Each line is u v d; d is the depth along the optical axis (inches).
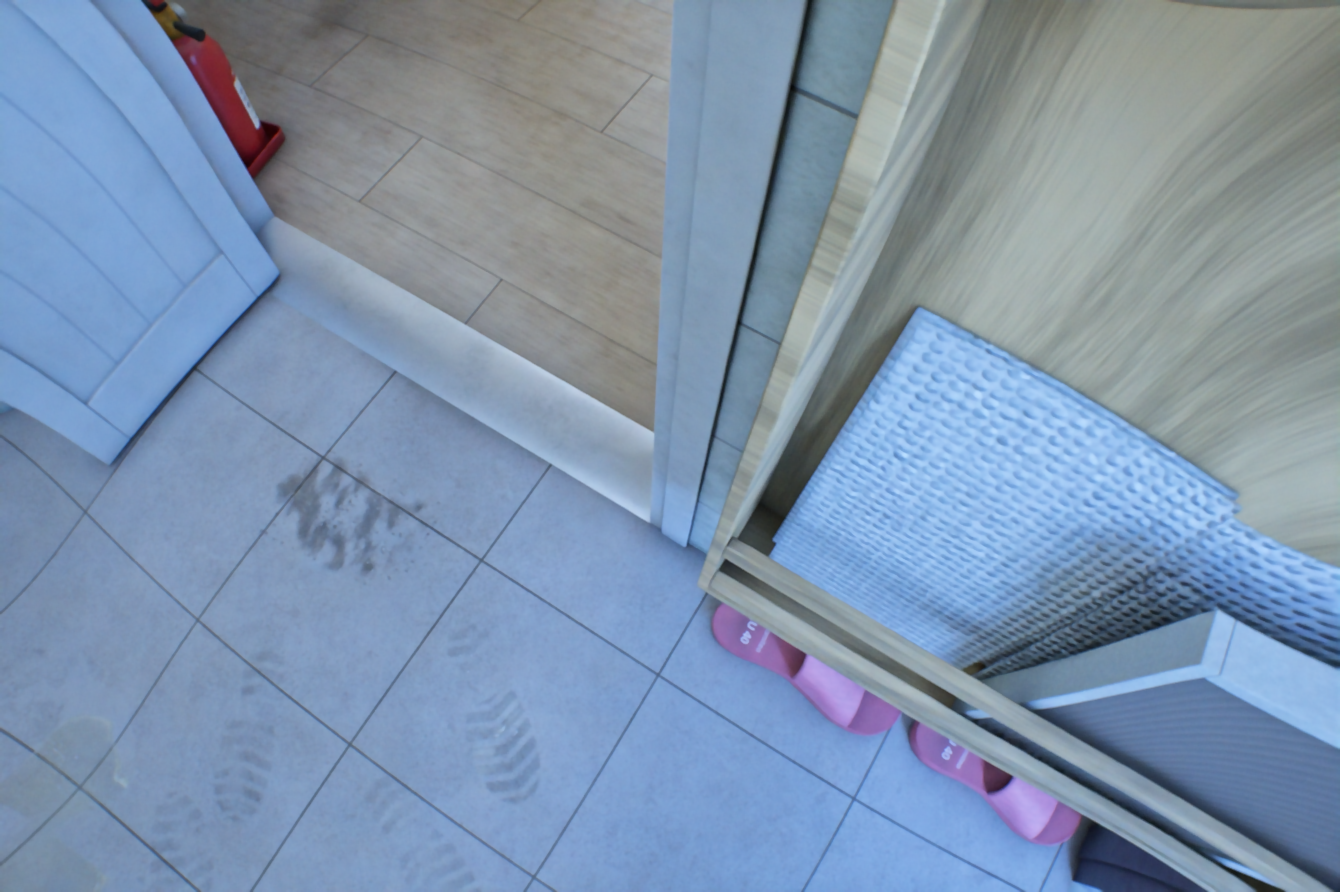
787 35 11.78
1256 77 8.49
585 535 42.52
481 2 59.35
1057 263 12.61
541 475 43.87
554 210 51.00
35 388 35.72
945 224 13.43
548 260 49.49
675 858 36.41
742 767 38.01
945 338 15.70
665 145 53.15
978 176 12.12
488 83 55.53
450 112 54.43
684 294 20.51
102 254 35.54
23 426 45.09
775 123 13.56
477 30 57.92
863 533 23.23
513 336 47.34
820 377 20.01
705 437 27.42
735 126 14.17
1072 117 10.08
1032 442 16.54
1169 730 17.57
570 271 49.17
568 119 54.08
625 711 39.02
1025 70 9.93
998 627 24.79
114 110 31.90
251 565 41.82
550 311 48.03
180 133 35.38
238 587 41.34
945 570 22.28
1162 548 16.46
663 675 39.69
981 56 10.19
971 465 18.06
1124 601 19.12
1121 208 10.82
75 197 32.56
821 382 20.19
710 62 13.17
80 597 40.88
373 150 53.11
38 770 37.30
